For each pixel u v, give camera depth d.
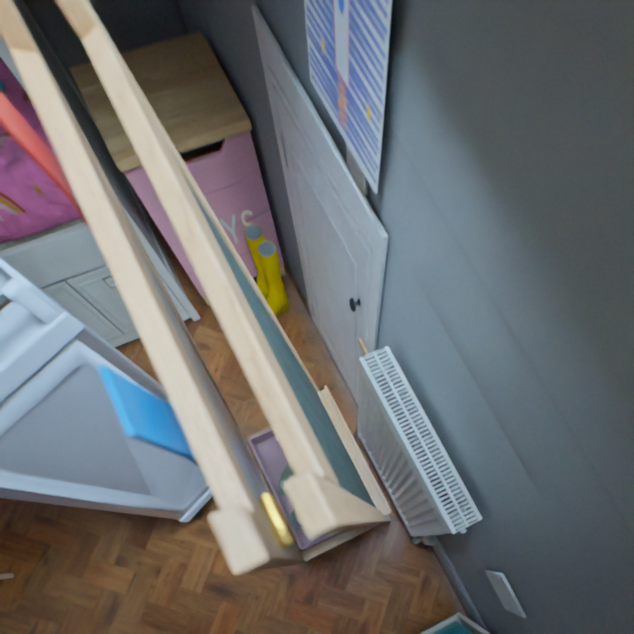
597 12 0.177
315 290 1.004
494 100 0.249
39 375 0.436
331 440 0.392
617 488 0.311
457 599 1.153
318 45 0.396
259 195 0.982
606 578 0.390
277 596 1.119
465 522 0.600
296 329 1.262
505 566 0.658
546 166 0.237
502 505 0.549
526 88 0.226
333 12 0.346
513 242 0.292
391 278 0.540
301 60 0.486
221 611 1.101
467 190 0.312
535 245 0.273
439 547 1.073
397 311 0.576
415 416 0.654
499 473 0.509
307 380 0.560
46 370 0.439
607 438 0.295
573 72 0.198
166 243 1.281
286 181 0.775
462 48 0.254
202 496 1.042
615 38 0.175
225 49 0.780
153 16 0.987
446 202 0.344
